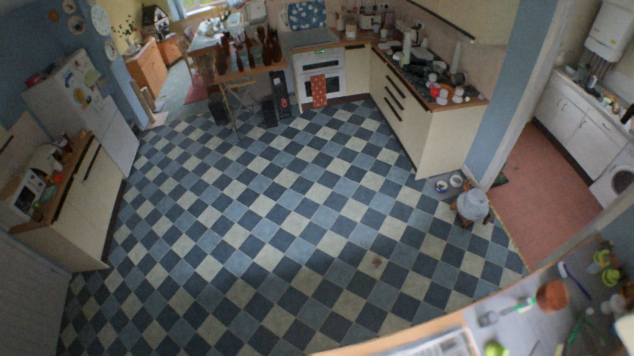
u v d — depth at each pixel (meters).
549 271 1.070
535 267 1.878
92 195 2.231
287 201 2.643
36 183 1.695
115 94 3.147
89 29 2.377
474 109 2.080
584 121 2.209
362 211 2.500
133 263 2.272
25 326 1.401
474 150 2.424
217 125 3.521
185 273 2.201
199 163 3.098
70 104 2.056
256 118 3.557
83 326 1.815
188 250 2.354
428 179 2.667
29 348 1.355
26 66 1.837
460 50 2.122
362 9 3.065
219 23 4.240
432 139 2.262
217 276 2.176
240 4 3.003
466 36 1.813
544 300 0.932
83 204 2.066
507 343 0.901
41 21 1.991
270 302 2.012
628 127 1.719
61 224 1.718
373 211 2.490
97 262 2.117
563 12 1.060
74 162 2.000
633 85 1.793
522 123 1.758
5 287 1.334
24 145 1.816
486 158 2.258
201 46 3.710
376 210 2.494
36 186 1.690
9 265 1.433
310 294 2.037
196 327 1.881
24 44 1.782
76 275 2.170
